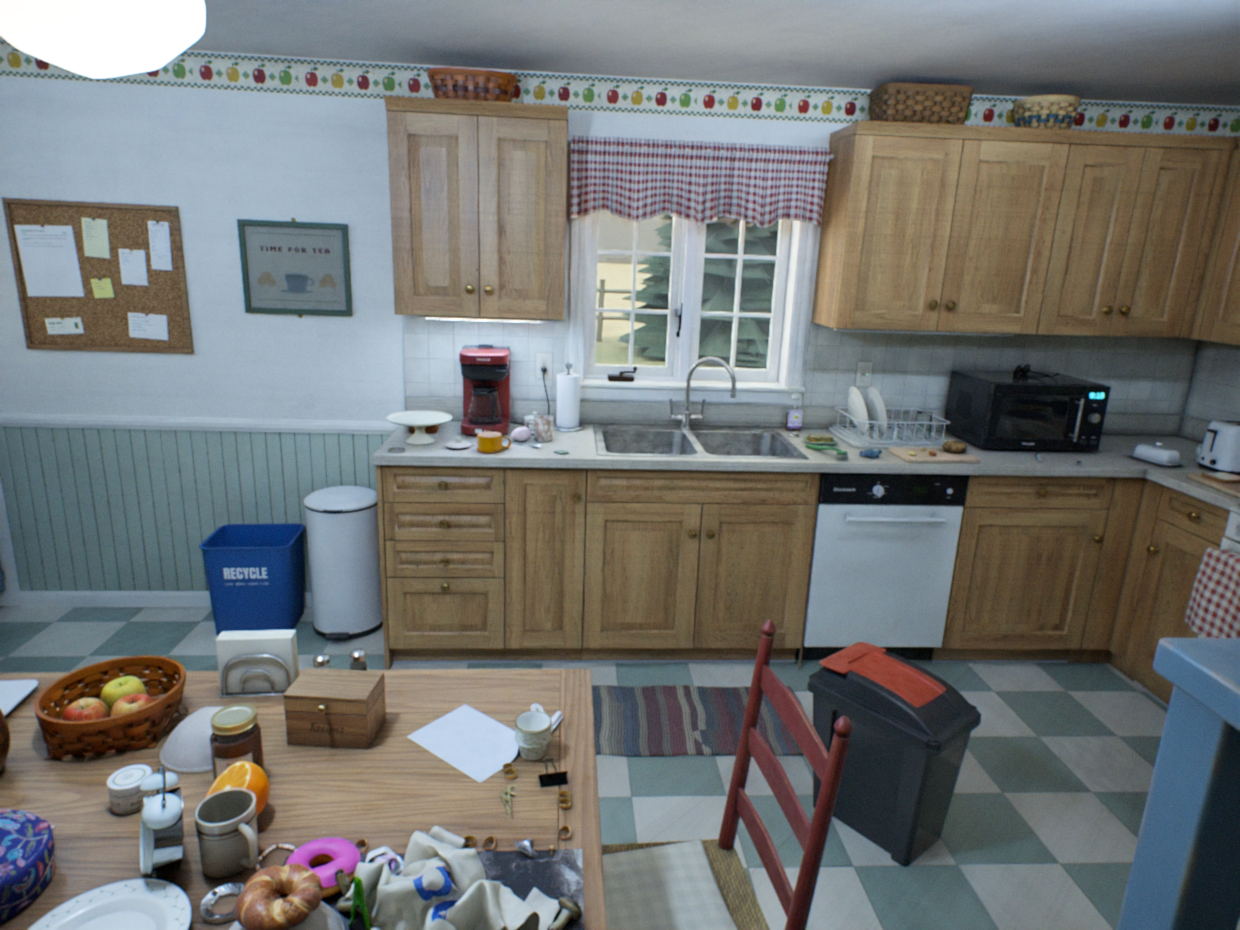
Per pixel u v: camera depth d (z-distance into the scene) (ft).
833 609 10.668
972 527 10.520
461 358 10.430
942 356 11.896
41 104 10.224
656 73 10.344
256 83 10.324
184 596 12.032
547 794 4.555
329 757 4.812
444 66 10.425
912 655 11.254
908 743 7.070
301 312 11.049
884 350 11.809
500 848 4.137
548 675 5.815
